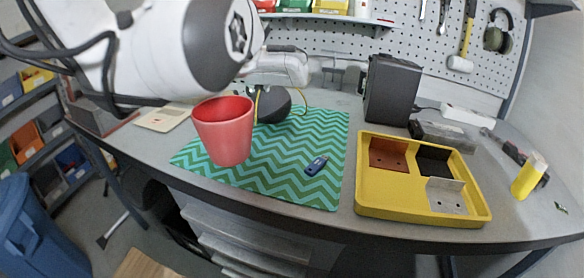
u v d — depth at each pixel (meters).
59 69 0.097
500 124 0.544
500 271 0.400
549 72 0.306
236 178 0.301
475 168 0.323
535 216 0.178
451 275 0.658
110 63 0.098
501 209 0.219
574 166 0.181
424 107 0.574
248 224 0.383
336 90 0.687
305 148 0.376
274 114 0.419
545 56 0.314
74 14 0.074
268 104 0.408
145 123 0.439
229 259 0.564
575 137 0.187
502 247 0.171
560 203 0.169
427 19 0.550
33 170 0.757
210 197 0.289
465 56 0.530
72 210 0.946
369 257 0.975
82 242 0.768
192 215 0.402
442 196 0.260
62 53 0.063
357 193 0.247
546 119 0.343
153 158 0.333
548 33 0.264
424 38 0.591
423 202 0.257
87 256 0.704
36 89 0.602
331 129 0.441
